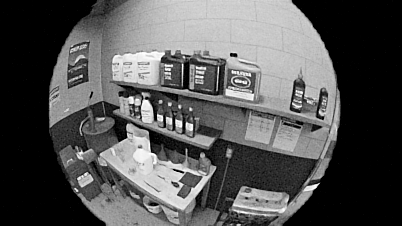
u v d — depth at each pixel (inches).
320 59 27.17
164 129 50.09
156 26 51.47
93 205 51.78
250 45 38.87
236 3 35.36
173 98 53.97
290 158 41.93
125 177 48.89
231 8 36.91
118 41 64.47
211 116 52.49
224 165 56.23
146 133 62.62
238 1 34.71
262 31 35.42
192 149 61.32
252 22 35.79
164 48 52.96
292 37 30.96
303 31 27.42
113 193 71.16
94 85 79.07
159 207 63.43
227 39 41.54
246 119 46.69
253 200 35.23
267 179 48.62
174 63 39.30
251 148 48.65
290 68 34.92
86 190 53.34
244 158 51.09
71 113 64.94
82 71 67.35
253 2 32.47
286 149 42.08
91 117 63.15
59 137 53.85
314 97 32.74
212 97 37.01
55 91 47.78
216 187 62.23
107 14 64.59
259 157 48.04
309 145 36.91
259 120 44.56
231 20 38.62
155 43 54.15
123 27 60.18
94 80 78.15
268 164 46.93
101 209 52.66
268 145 45.23
